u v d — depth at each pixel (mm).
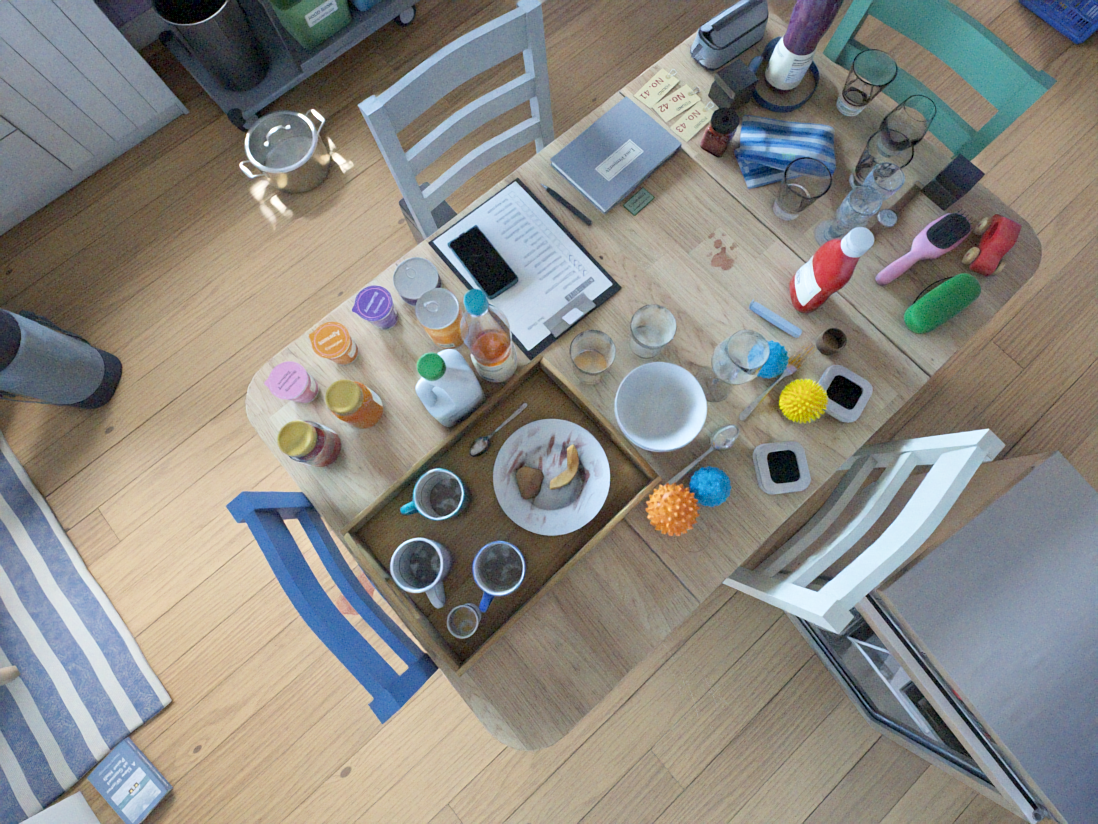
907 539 794
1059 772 907
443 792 1519
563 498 927
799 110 1138
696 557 933
